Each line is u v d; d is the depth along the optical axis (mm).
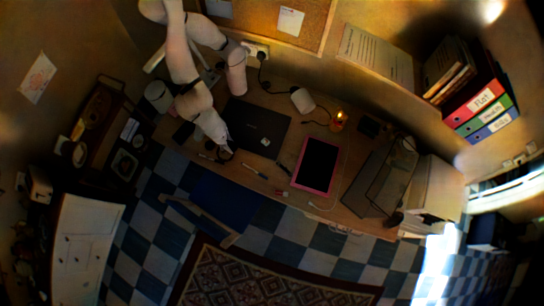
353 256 1391
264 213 1559
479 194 1232
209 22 578
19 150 586
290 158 941
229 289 1326
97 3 836
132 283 1292
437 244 1310
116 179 1535
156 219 1538
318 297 1272
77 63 943
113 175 1548
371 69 548
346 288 1281
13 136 514
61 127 982
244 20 827
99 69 1181
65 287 677
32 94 626
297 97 958
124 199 1593
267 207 1576
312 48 823
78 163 935
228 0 739
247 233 1505
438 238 1333
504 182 1370
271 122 978
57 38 667
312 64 933
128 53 1411
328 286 1304
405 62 567
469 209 1332
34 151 741
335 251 1421
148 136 1675
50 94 793
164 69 1676
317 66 929
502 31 164
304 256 1422
